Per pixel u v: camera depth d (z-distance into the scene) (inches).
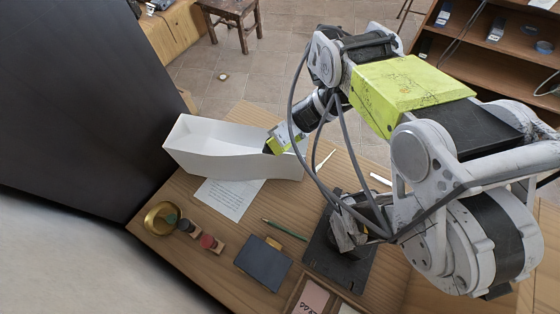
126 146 17.10
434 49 62.50
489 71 58.21
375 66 8.46
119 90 14.79
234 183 21.47
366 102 8.22
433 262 6.31
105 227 19.54
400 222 7.38
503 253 5.69
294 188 21.22
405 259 18.25
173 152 18.17
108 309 9.35
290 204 20.48
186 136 18.18
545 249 9.69
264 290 17.27
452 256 6.14
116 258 14.80
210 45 84.01
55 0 10.46
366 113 8.41
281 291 17.23
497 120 6.08
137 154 18.30
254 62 79.40
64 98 12.43
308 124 13.93
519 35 50.89
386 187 21.22
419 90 7.13
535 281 9.13
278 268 17.22
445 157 5.14
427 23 53.23
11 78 10.36
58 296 8.21
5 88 10.34
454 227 5.87
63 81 12.05
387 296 17.04
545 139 5.50
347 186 21.29
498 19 51.31
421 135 5.59
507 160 5.00
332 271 17.53
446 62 59.93
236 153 17.50
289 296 17.07
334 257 18.00
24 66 10.55
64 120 12.89
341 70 9.58
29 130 11.75
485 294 6.26
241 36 75.09
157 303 12.59
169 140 18.03
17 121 11.19
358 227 12.22
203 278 17.68
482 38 50.44
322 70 10.80
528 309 8.67
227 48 83.24
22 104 11.07
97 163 15.73
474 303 10.65
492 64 59.47
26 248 9.66
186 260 18.30
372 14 93.09
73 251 12.02
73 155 14.14
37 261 9.31
